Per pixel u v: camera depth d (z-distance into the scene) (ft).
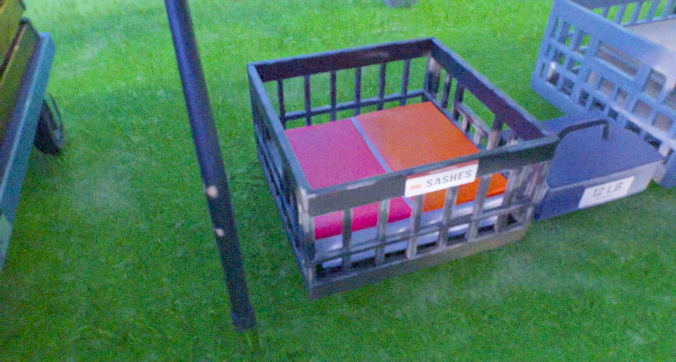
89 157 3.082
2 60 2.336
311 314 2.176
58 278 2.328
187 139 3.237
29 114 2.417
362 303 2.222
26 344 2.054
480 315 2.170
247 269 2.376
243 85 3.753
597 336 2.086
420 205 2.073
